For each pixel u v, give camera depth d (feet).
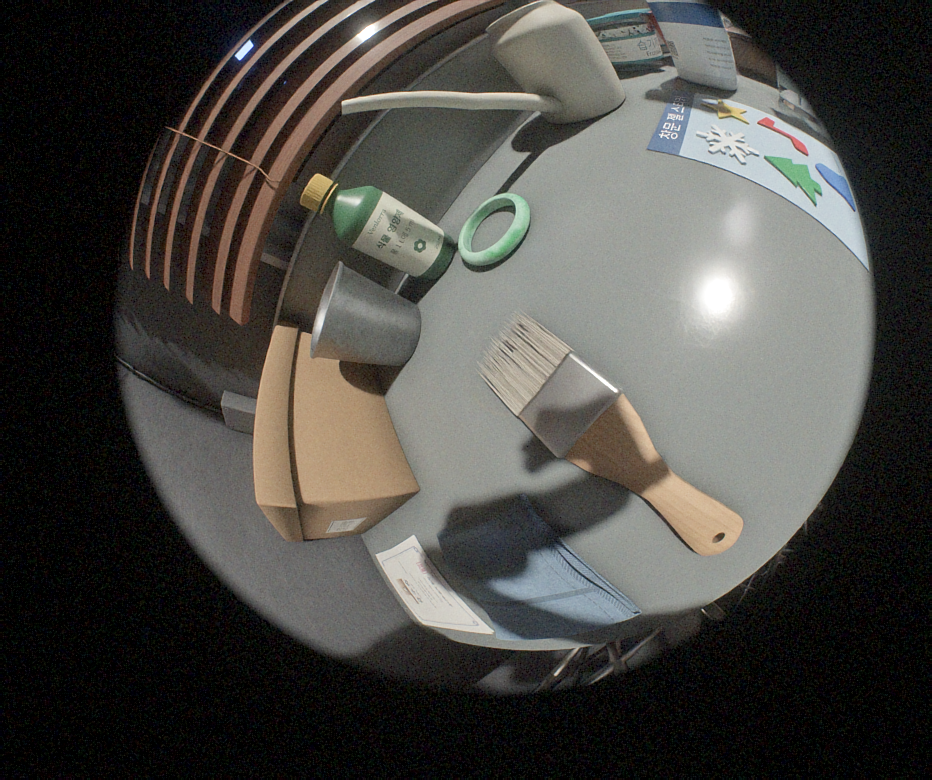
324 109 0.282
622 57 0.357
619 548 0.176
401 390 0.656
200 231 0.186
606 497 0.238
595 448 0.256
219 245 0.276
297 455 0.310
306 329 0.718
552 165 0.534
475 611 0.207
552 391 0.324
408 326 0.630
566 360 0.326
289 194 0.608
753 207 0.170
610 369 0.314
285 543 0.275
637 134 0.371
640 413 0.261
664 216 0.306
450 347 0.562
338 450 0.415
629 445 0.228
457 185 0.793
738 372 0.174
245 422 0.565
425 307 0.697
